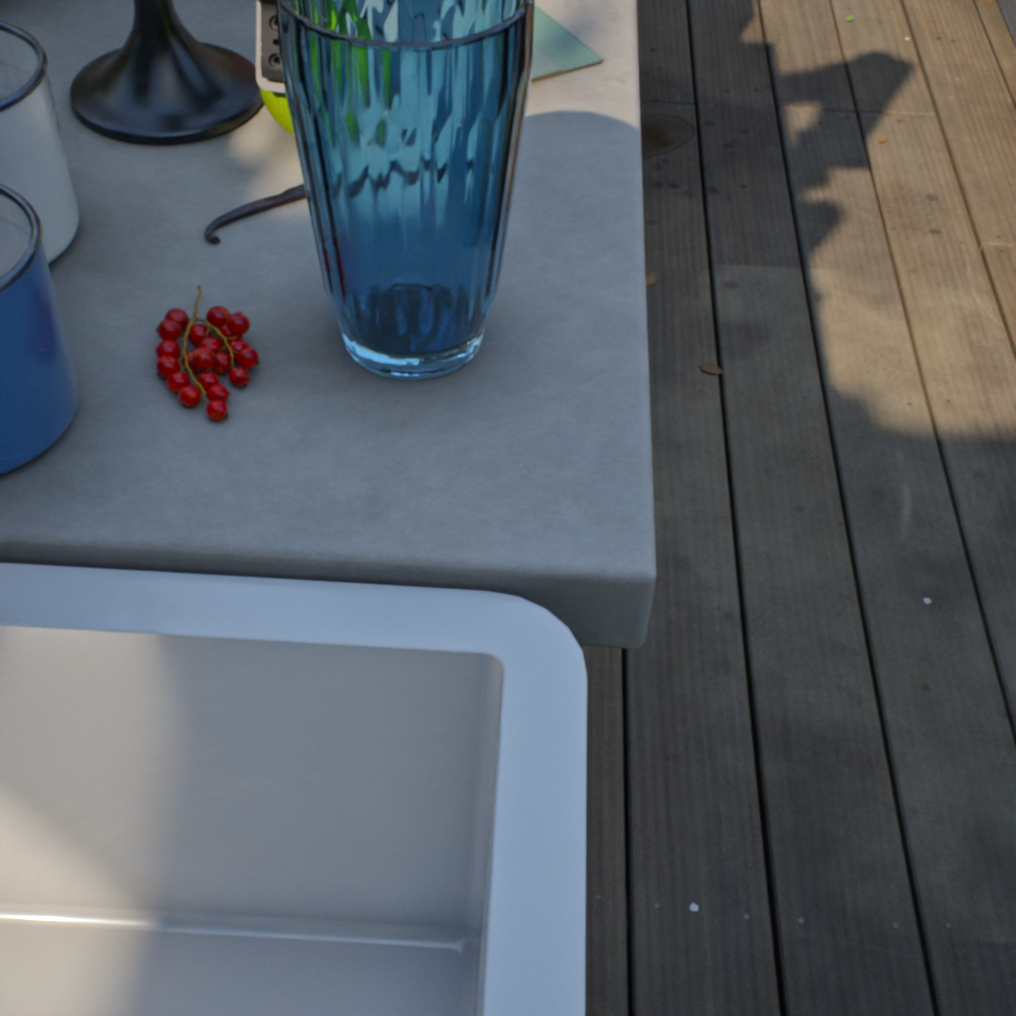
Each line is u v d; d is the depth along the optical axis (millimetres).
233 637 459
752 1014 1286
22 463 491
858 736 1508
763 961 1322
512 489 497
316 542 476
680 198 2245
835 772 1475
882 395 1913
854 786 1463
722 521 1732
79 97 665
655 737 1498
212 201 620
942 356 1977
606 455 511
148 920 600
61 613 463
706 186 2273
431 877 567
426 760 505
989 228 2208
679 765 1474
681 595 1643
